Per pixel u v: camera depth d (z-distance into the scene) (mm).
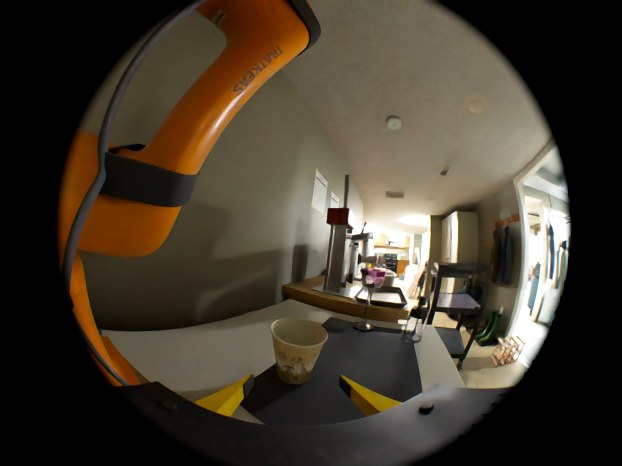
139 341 76
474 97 270
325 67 528
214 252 410
